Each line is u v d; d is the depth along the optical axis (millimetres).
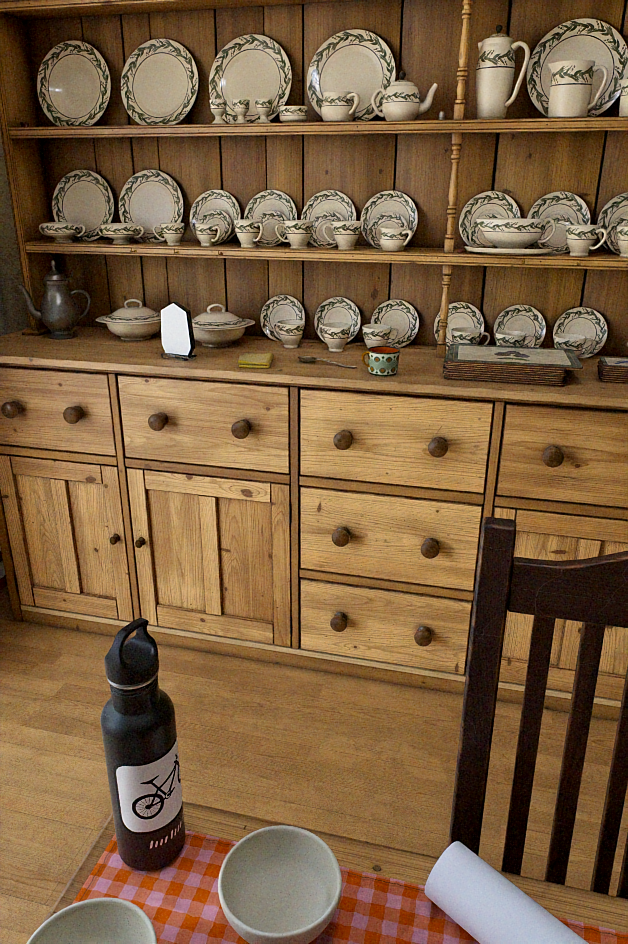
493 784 1835
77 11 2048
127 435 2108
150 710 693
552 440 1796
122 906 667
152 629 2363
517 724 2038
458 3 1864
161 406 2043
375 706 2106
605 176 1926
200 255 2118
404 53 1938
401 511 1975
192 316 2378
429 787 1826
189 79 2077
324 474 1993
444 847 1661
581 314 2068
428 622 2086
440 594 2039
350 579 2096
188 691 2166
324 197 2127
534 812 1754
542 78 1855
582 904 724
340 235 2001
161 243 2226
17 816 1739
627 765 790
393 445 1909
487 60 1784
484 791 829
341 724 2036
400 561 2034
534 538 1918
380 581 2073
